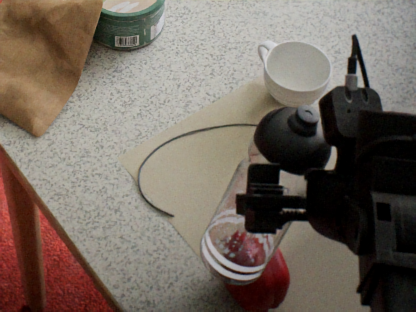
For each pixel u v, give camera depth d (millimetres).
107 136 1299
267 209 815
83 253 1176
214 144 1288
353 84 799
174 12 1462
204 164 1265
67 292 1933
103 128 1309
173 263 1165
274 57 1341
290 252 1173
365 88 805
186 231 1195
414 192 696
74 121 1318
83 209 1219
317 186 803
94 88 1358
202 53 1403
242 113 1324
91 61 1394
